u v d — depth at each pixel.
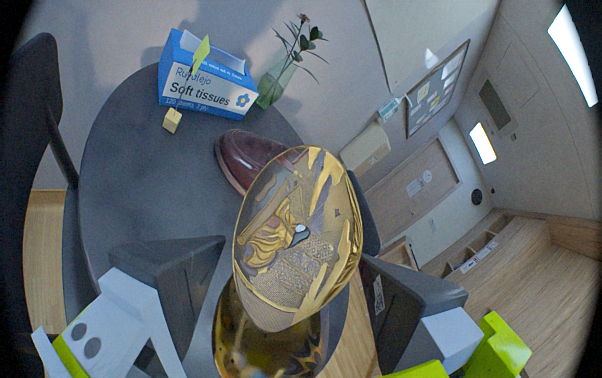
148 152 0.196
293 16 0.445
